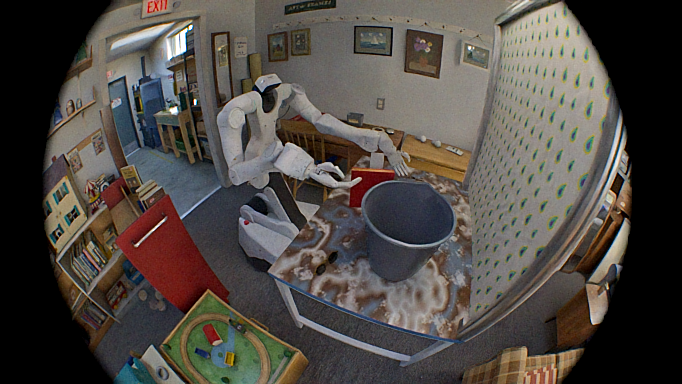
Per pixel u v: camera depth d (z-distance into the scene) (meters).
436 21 1.218
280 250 1.251
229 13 1.455
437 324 0.553
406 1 1.207
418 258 0.561
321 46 1.774
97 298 0.630
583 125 0.178
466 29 1.130
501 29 0.605
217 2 1.242
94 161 0.770
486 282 0.541
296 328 1.168
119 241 0.472
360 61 1.729
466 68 1.347
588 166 0.170
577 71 0.155
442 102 1.625
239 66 1.957
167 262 0.726
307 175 0.689
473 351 0.917
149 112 3.237
